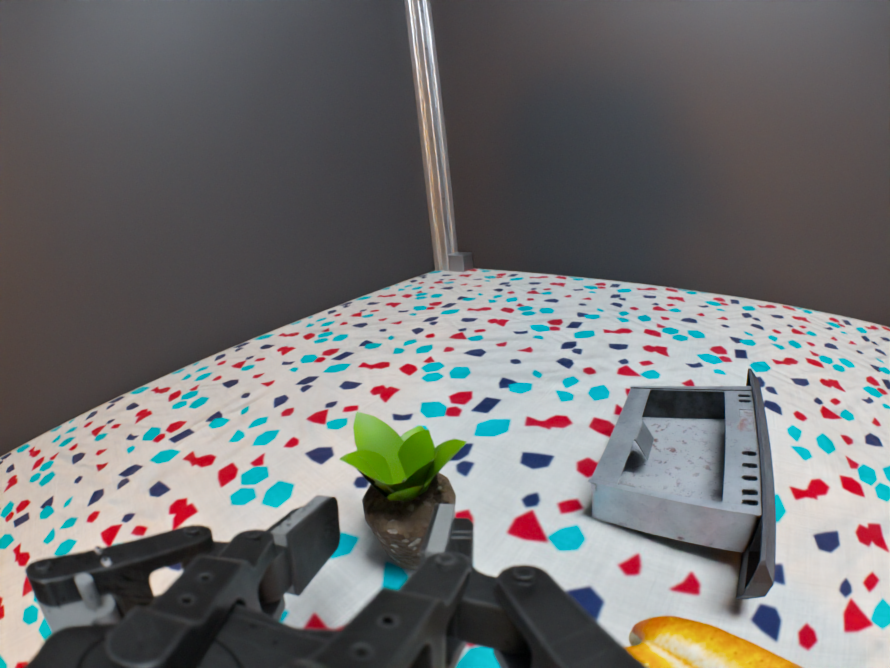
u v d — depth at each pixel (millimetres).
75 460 239
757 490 122
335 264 612
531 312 493
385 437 169
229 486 224
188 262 424
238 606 56
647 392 234
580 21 451
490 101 618
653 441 219
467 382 336
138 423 306
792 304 403
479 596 71
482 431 266
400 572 161
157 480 226
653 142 471
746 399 187
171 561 68
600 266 607
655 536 156
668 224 505
